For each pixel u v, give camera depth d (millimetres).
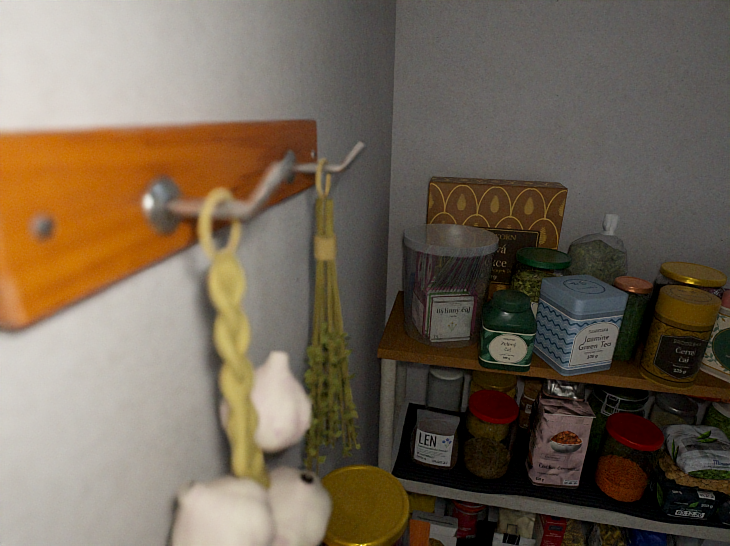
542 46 704
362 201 596
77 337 148
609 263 688
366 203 625
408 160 813
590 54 693
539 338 656
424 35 735
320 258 291
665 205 746
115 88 155
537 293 671
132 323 175
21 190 108
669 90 686
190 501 169
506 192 718
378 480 386
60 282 122
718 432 685
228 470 270
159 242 163
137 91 166
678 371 572
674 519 684
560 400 737
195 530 167
